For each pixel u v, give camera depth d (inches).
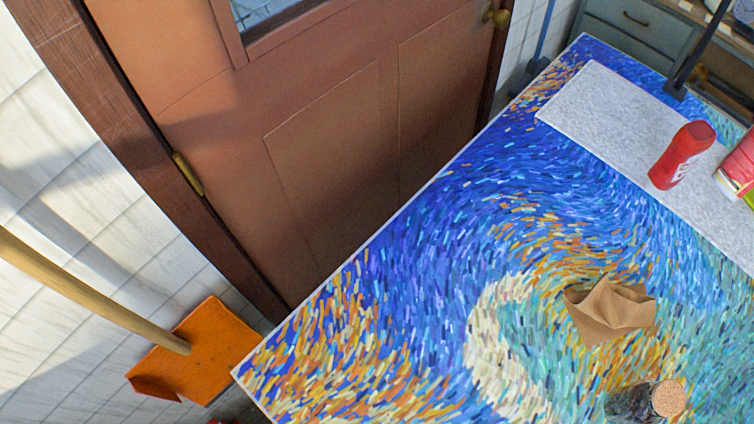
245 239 28.71
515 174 26.43
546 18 42.49
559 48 61.90
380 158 37.34
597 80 31.76
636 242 23.36
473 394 19.09
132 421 29.35
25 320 15.84
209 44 16.96
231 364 33.52
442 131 44.74
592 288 20.05
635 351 19.65
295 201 30.77
